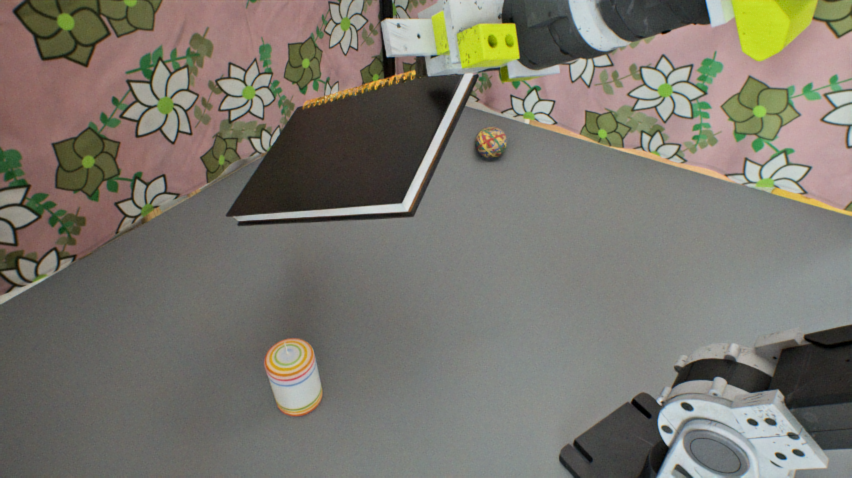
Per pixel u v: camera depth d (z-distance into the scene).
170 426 0.569
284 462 0.536
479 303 0.695
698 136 0.901
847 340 0.338
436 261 0.759
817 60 0.750
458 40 0.317
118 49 0.728
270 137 0.995
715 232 0.795
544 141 1.010
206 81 0.867
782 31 0.244
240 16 0.857
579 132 1.023
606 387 0.594
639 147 0.975
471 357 0.629
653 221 0.818
